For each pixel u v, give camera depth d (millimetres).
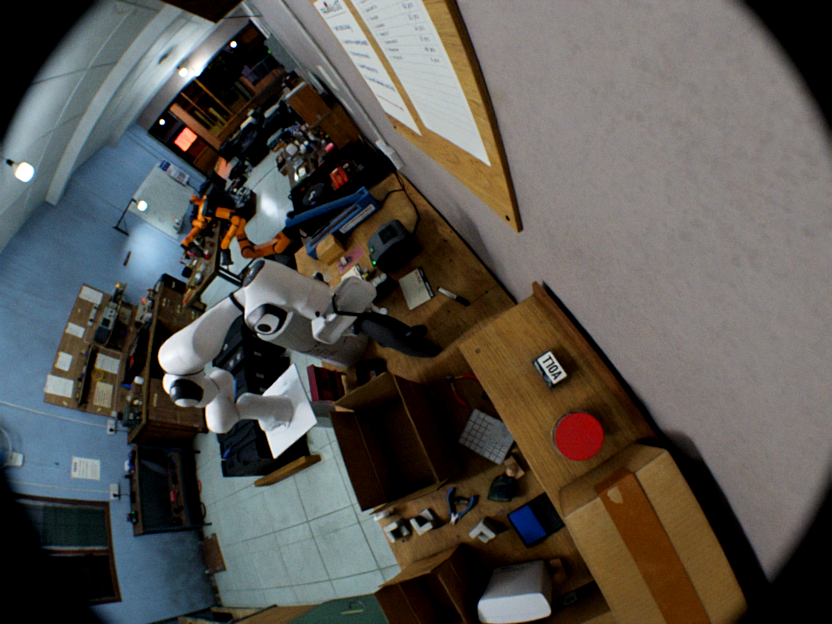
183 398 595
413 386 832
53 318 1825
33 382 1352
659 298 190
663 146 105
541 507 626
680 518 189
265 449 1721
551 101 161
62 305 1995
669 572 167
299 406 1165
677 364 207
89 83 1379
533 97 174
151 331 2640
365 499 651
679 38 57
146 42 1673
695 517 181
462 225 904
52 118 1133
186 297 2313
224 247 2148
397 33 239
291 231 2787
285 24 892
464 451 783
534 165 251
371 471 744
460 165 435
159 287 3067
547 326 484
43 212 1946
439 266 1079
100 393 2076
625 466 272
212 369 3086
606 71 103
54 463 1211
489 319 913
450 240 1105
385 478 774
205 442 2657
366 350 1075
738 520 163
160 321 2896
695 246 124
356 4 244
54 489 1093
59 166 1901
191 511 2300
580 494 286
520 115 208
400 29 226
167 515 2015
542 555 568
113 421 2061
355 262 1294
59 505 1077
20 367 1257
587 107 136
